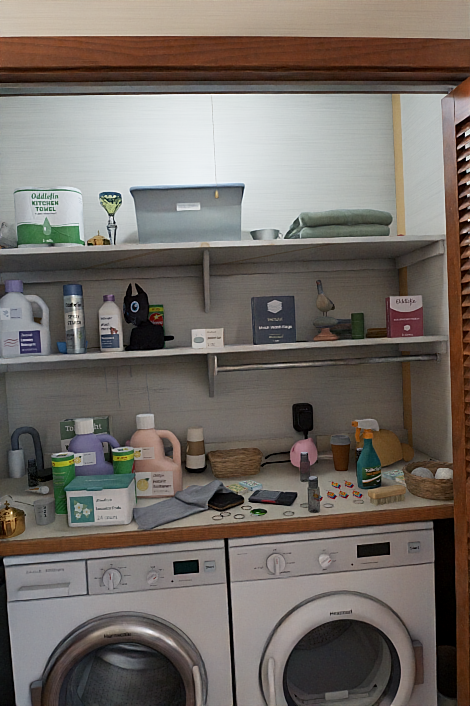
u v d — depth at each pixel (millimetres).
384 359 1728
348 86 1153
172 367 1996
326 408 2062
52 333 1947
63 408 1964
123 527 1298
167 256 1731
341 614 1292
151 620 1279
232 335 2013
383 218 1676
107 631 1241
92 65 1044
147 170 1953
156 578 1261
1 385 1897
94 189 1938
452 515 1333
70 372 1960
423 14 1119
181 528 1272
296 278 2027
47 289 1938
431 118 1710
